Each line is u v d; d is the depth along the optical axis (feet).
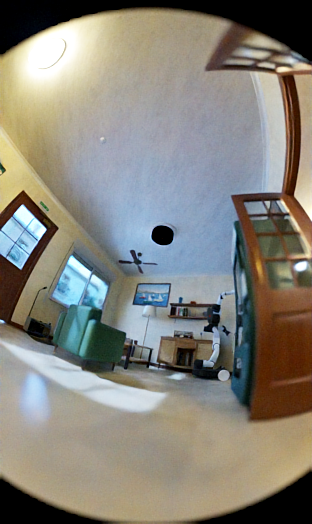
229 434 1.160
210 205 7.614
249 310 3.516
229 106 3.103
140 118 4.361
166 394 3.550
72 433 0.891
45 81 2.042
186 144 5.107
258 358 2.079
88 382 3.125
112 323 14.472
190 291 13.374
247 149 4.439
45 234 8.489
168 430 1.458
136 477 0.409
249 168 5.158
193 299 12.835
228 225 8.455
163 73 2.440
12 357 2.254
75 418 1.261
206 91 2.827
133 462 0.641
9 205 5.854
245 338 3.227
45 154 5.890
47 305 8.411
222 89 2.545
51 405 1.326
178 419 1.890
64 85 2.586
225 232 8.997
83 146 5.651
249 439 0.870
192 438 1.198
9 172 5.360
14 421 0.557
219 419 1.782
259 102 2.391
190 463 0.630
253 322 2.996
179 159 5.810
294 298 2.300
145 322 13.293
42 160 6.222
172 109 3.837
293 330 2.001
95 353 4.650
